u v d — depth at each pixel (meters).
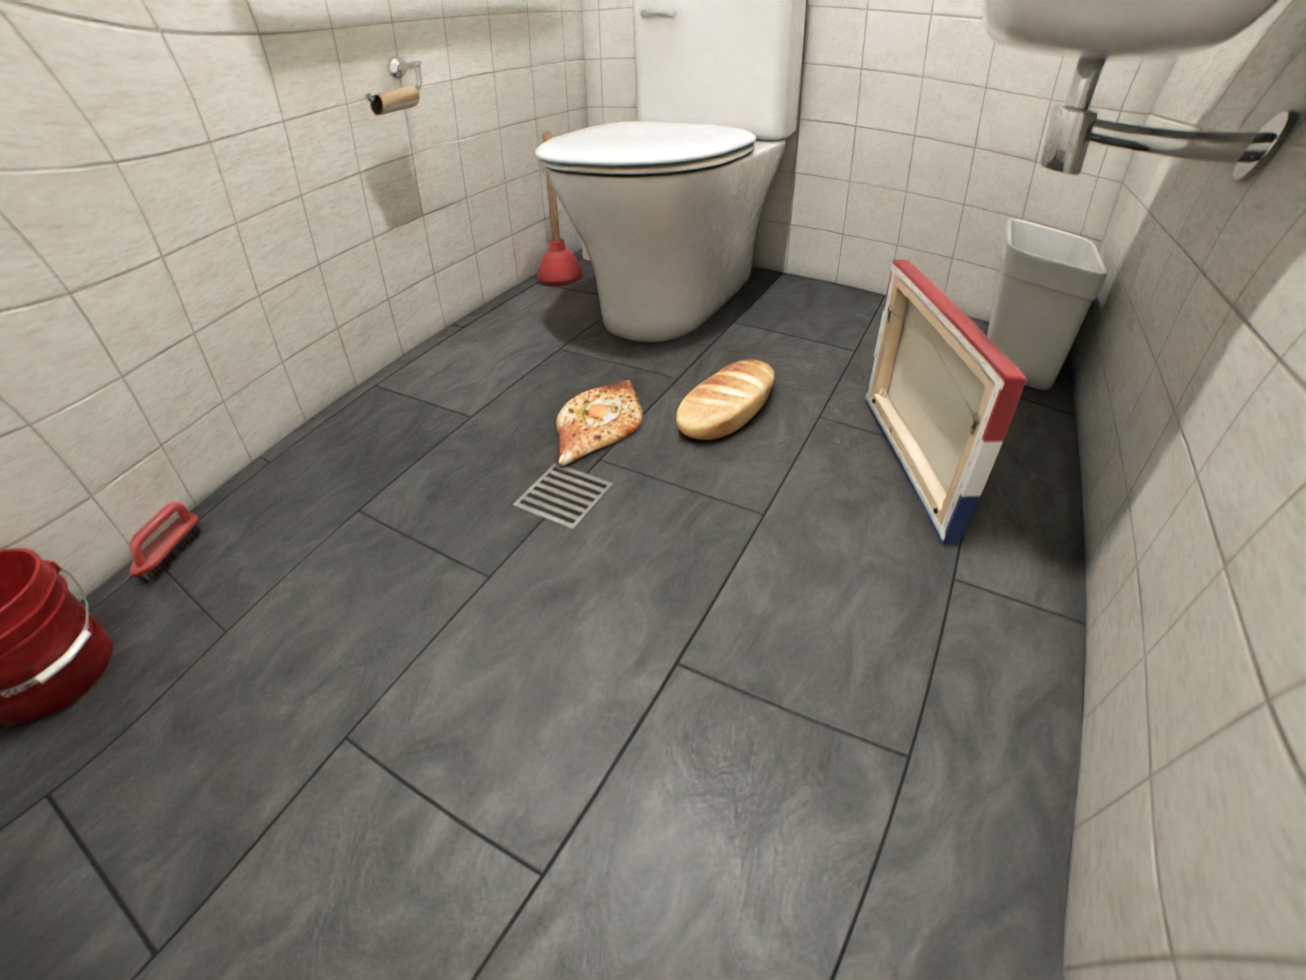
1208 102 0.746
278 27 0.798
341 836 0.571
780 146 1.323
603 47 1.492
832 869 0.553
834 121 1.364
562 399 1.210
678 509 0.964
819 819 0.596
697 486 1.005
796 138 1.439
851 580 0.847
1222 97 0.709
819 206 1.532
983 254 1.390
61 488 0.743
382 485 1.022
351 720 0.684
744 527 0.932
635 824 0.599
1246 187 0.578
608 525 0.940
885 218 1.465
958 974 0.460
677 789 0.629
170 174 0.746
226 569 0.870
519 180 1.520
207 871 0.522
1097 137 0.630
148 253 0.760
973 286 1.456
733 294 1.564
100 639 0.713
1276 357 0.449
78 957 0.470
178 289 0.828
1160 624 0.537
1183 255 0.704
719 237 1.300
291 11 0.805
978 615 0.790
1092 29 0.459
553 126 1.549
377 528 0.941
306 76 0.877
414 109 1.127
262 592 0.836
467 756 0.656
